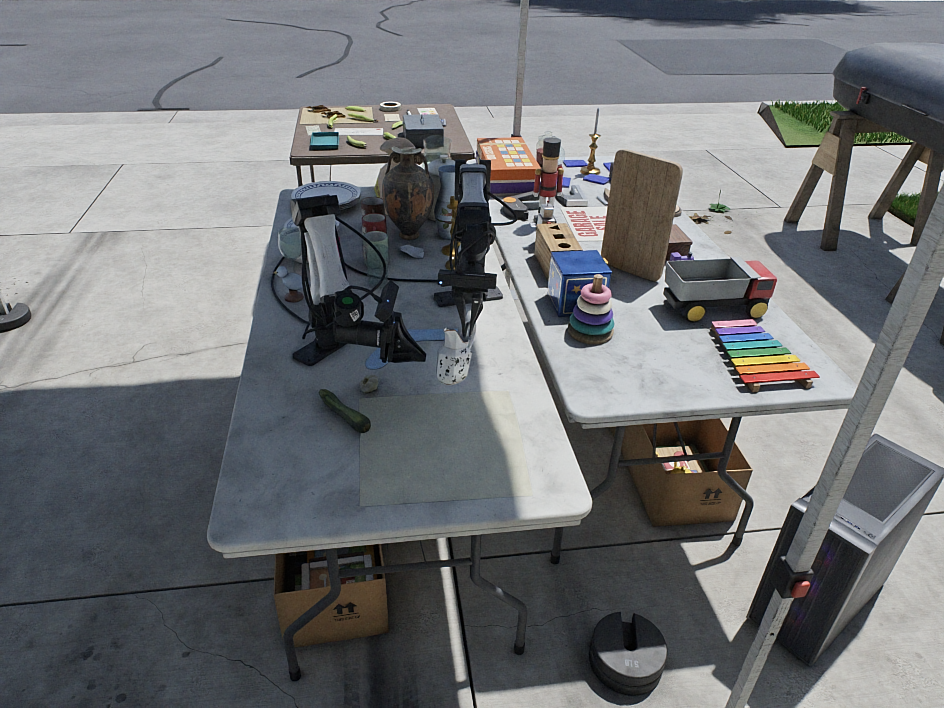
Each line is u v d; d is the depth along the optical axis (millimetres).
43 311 3380
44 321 3306
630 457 2525
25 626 1975
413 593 2094
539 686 1861
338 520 1356
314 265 1694
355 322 1530
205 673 1870
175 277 3692
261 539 1313
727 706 1437
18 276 3664
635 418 1658
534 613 2046
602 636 1894
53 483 2436
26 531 2257
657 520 2314
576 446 2655
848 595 1739
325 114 3673
